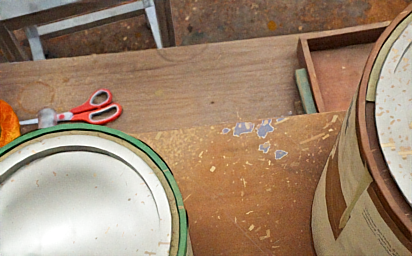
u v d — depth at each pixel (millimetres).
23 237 284
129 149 300
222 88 1262
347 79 1252
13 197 294
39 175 298
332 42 1263
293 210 412
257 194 418
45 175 298
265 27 2335
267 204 415
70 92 1267
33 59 2138
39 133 303
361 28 1242
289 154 430
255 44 1305
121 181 296
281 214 411
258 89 1258
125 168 298
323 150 430
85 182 295
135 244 282
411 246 245
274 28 2331
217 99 1251
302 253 400
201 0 2395
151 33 2337
